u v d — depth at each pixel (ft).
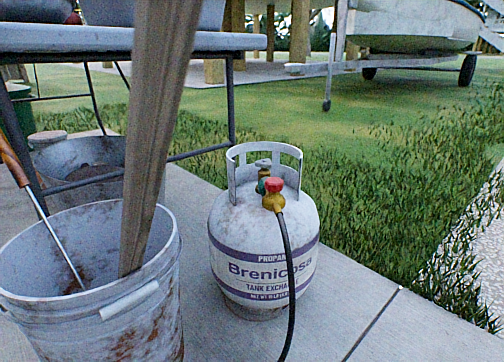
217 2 2.680
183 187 5.160
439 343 2.457
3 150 1.911
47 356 1.597
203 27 2.690
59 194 3.490
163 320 1.852
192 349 2.396
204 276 3.160
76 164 4.806
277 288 2.347
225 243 2.288
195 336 2.504
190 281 3.091
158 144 0.806
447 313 2.735
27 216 4.254
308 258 2.405
